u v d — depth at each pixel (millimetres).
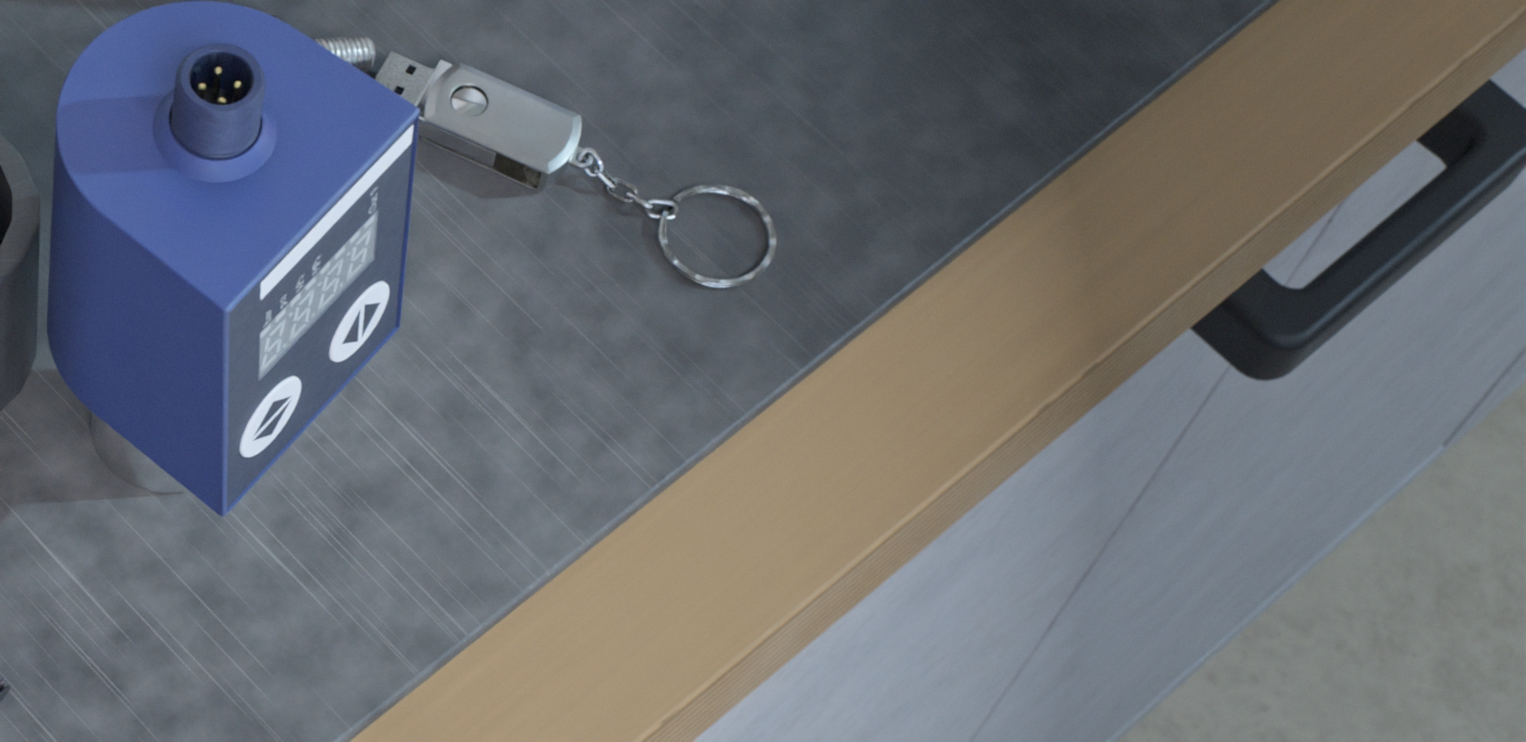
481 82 554
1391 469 1330
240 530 524
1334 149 567
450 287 545
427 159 556
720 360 540
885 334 548
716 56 567
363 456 530
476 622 518
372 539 524
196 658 513
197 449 476
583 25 569
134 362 471
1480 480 1489
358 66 560
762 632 523
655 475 530
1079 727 1225
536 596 524
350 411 534
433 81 556
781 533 531
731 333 543
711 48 568
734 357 541
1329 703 1437
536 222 551
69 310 477
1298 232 588
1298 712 1435
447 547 523
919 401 542
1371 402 1094
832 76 566
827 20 571
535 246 549
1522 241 1051
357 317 483
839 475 536
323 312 471
